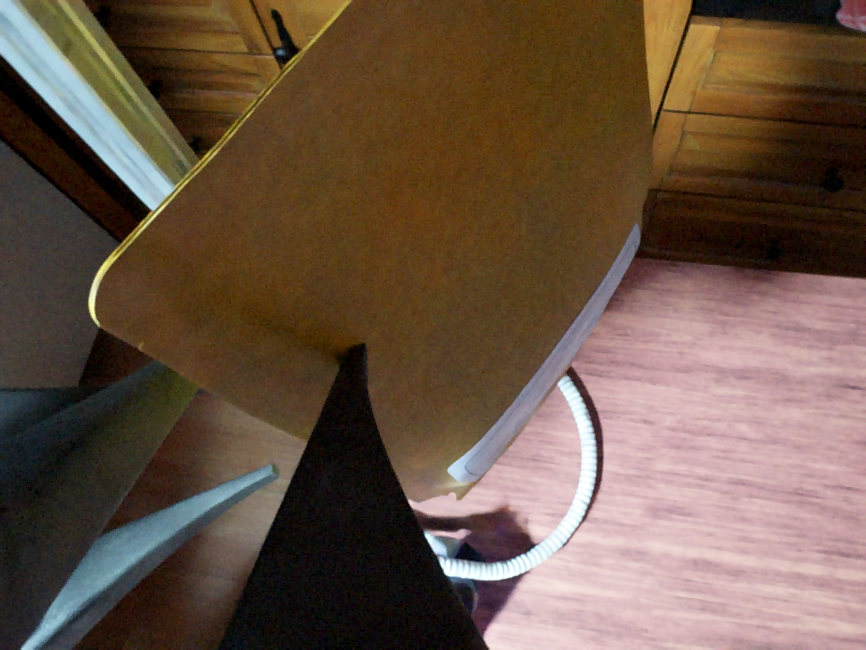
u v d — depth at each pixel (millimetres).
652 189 1166
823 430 637
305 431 144
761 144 1007
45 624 200
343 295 130
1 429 227
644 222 1269
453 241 150
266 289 112
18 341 1287
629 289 711
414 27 110
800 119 932
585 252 198
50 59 173
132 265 85
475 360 181
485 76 132
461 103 130
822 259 1285
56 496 90
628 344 688
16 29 170
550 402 673
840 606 579
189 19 961
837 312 680
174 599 1391
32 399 233
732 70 872
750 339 678
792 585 590
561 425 663
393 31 106
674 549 611
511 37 132
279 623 62
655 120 1020
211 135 1241
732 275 706
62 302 1397
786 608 583
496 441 216
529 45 137
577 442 656
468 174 142
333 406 110
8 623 79
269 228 105
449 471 207
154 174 225
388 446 172
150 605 1391
